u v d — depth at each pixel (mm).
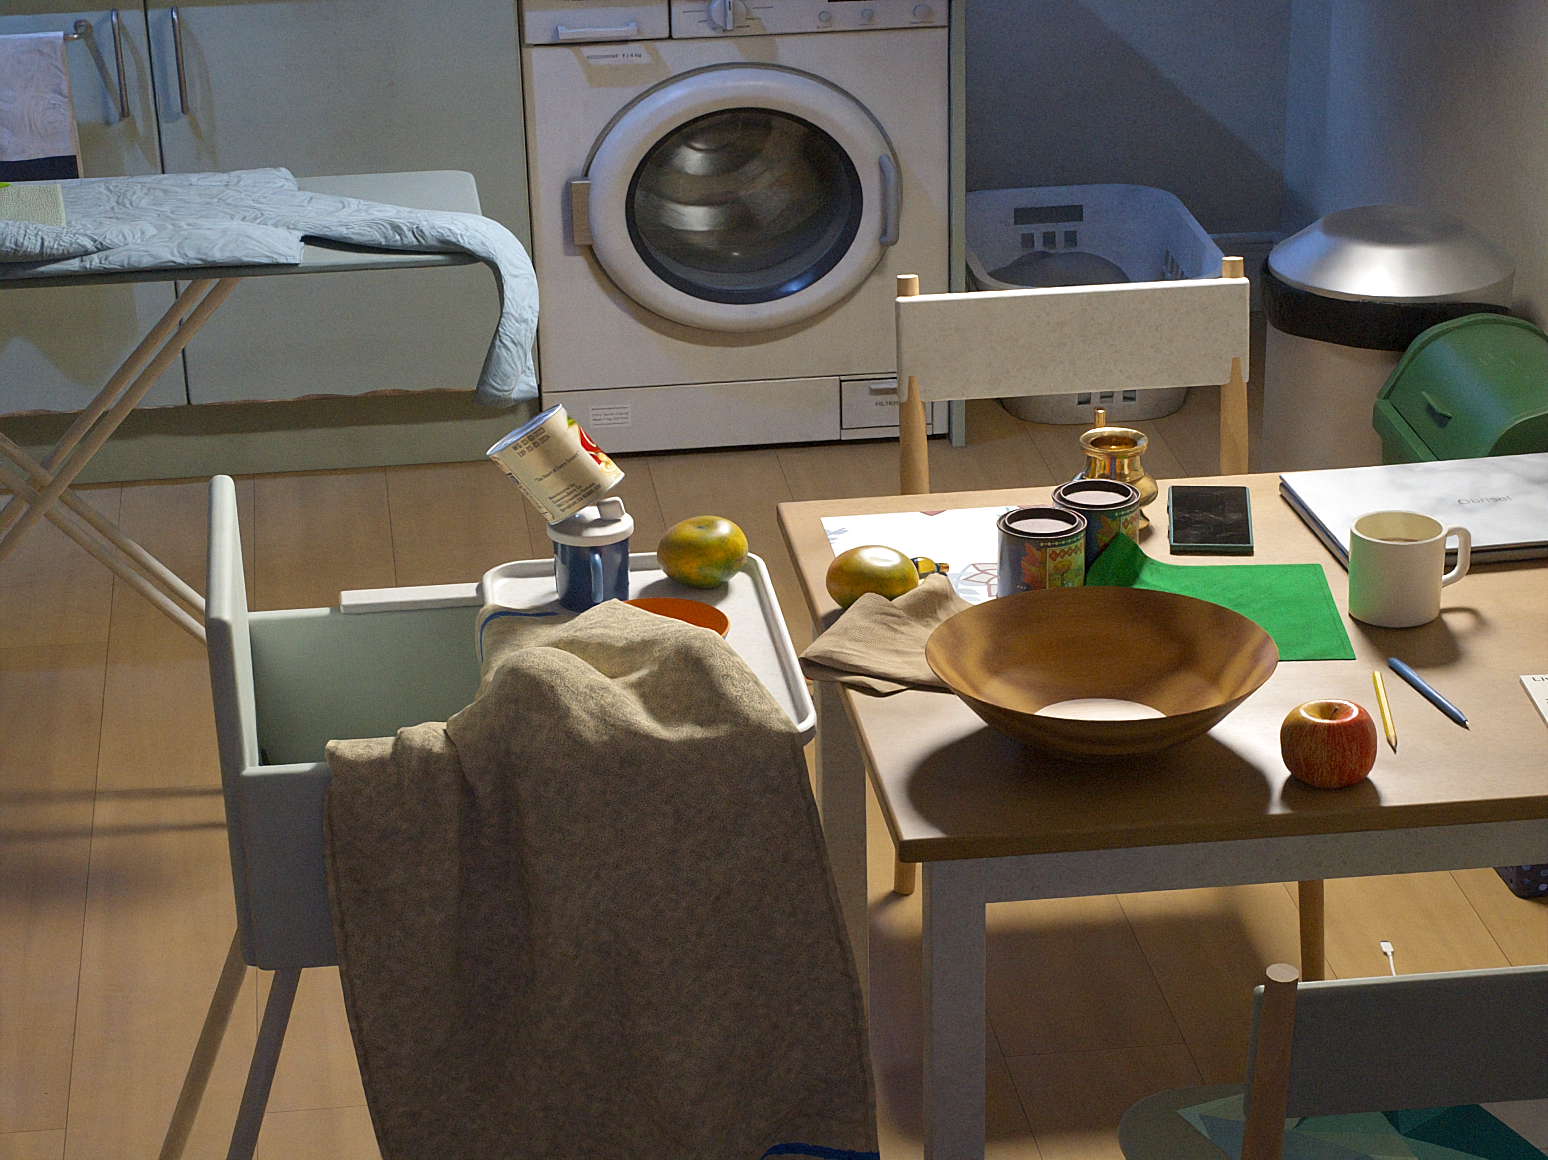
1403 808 2919
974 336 3907
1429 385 4463
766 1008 3119
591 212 5305
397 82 5197
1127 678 3111
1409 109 5310
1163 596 3127
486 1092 3167
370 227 3993
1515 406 4282
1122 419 5656
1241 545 3402
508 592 3326
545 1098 3135
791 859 3059
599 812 3015
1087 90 5936
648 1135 3157
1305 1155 2931
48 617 5031
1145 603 3130
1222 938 4125
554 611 3284
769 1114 3170
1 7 5079
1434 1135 2955
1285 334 4712
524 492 3234
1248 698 3111
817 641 3188
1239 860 2972
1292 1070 2542
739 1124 3156
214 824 4435
